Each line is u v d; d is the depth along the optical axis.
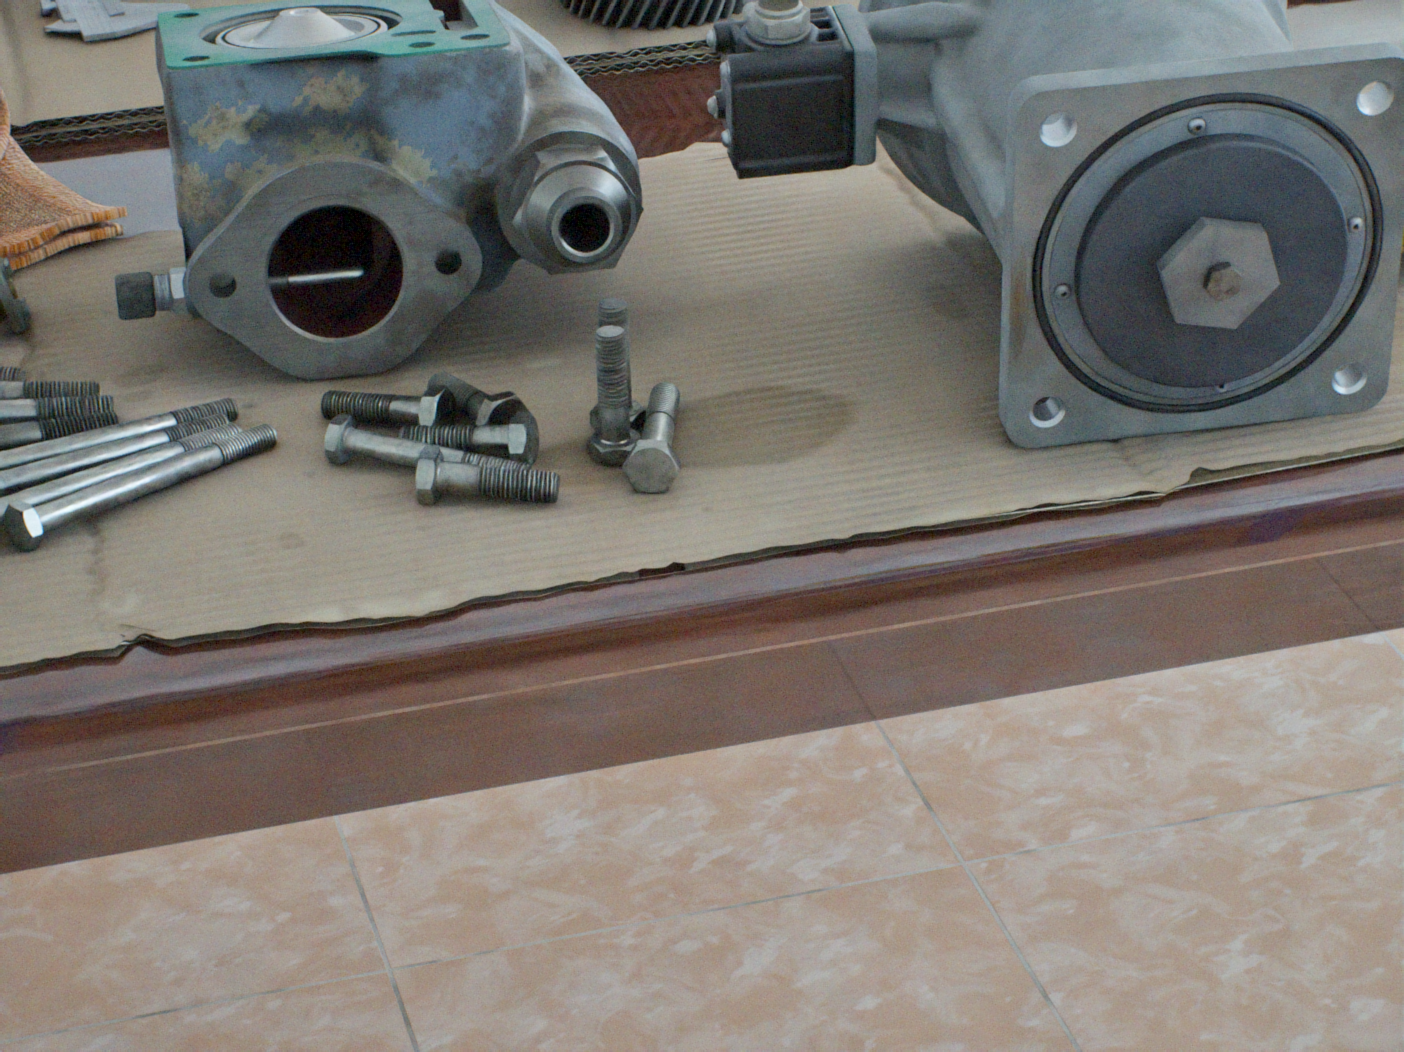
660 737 1.430
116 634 1.292
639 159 1.666
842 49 1.431
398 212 1.447
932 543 1.342
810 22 1.452
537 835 2.536
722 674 1.425
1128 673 1.478
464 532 1.349
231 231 1.437
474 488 1.363
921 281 1.530
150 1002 2.376
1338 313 1.385
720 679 1.425
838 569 1.332
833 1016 2.339
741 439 1.408
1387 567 1.489
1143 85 1.317
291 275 1.469
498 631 1.304
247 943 2.432
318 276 1.470
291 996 2.377
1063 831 2.519
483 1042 2.327
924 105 1.442
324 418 1.435
